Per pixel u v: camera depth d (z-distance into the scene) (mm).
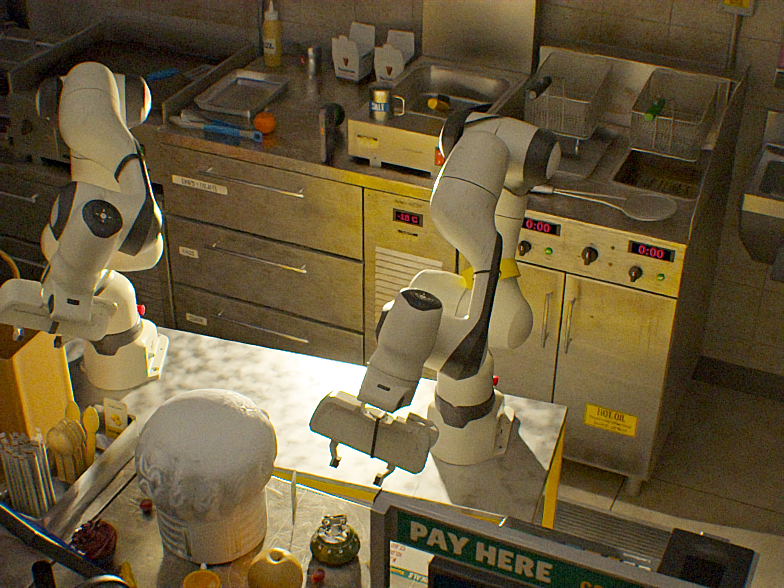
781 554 3325
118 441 2238
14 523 1752
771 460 3661
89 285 1981
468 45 3585
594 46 3526
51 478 2146
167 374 2693
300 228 3472
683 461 3660
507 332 2235
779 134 3441
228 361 2736
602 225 3056
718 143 3097
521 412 2589
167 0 4125
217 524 2020
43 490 2061
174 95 3591
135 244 2032
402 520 1447
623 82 3419
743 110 3466
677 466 3641
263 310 3698
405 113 3317
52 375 2303
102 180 2418
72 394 2385
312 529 2147
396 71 3683
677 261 3012
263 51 4044
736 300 3792
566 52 3446
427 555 2095
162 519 2067
